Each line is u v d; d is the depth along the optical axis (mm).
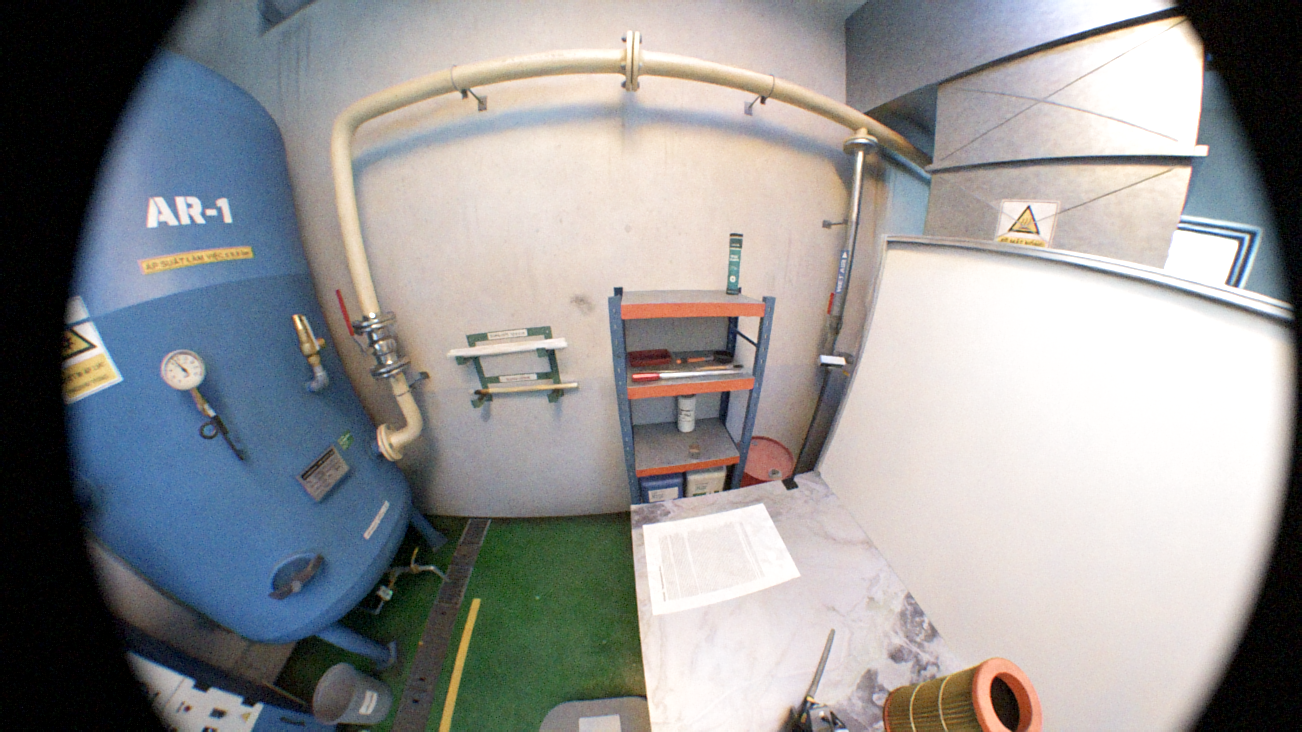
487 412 1137
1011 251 286
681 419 1256
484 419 1151
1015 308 309
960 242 397
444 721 428
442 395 1038
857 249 1130
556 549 1358
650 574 685
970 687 159
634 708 543
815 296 1213
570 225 865
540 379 1123
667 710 358
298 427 385
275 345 316
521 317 981
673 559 734
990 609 289
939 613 416
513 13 403
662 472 1096
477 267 843
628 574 1266
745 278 1105
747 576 676
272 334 305
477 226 773
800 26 569
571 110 659
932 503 519
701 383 925
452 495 1336
